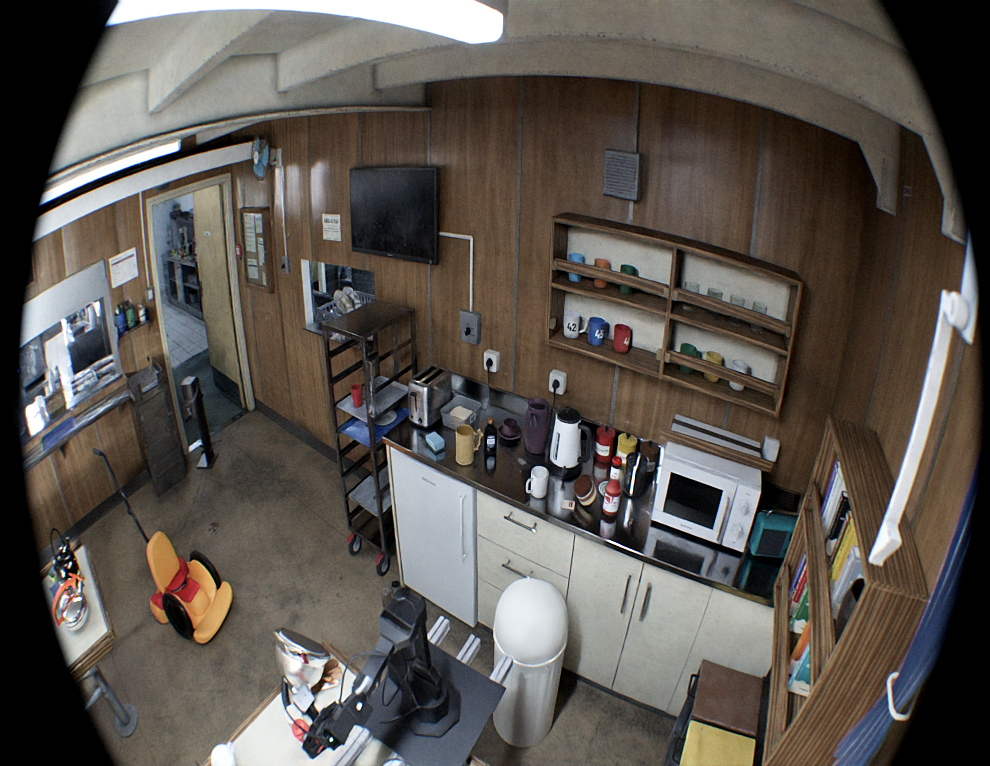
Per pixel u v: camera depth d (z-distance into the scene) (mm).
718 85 1236
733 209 1688
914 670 425
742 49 722
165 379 2986
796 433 1785
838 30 574
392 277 2800
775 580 1542
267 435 4002
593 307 2172
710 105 1599
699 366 1793
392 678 1361
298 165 2993
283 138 3009
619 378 2215
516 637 1670
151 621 2090
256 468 3579
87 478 2514
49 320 2019
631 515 1916
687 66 1271
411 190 2412
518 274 2341
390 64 1866
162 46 807
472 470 2154
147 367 3067
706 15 737
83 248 2220
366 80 1892
